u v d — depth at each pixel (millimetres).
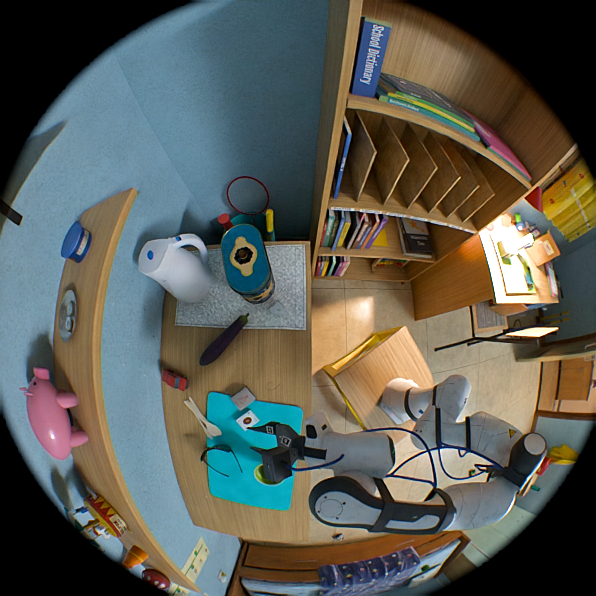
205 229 990
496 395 1096
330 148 341
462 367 1169
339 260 1012
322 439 343
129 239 438
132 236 450
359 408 757
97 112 124
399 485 971
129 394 411
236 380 598
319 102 396
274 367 609
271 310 624
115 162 288
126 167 340
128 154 325
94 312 187
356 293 1281
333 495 203
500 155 215
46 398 84
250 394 571
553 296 527
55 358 165
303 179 761
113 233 215
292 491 507
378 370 791
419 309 1189
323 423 378
